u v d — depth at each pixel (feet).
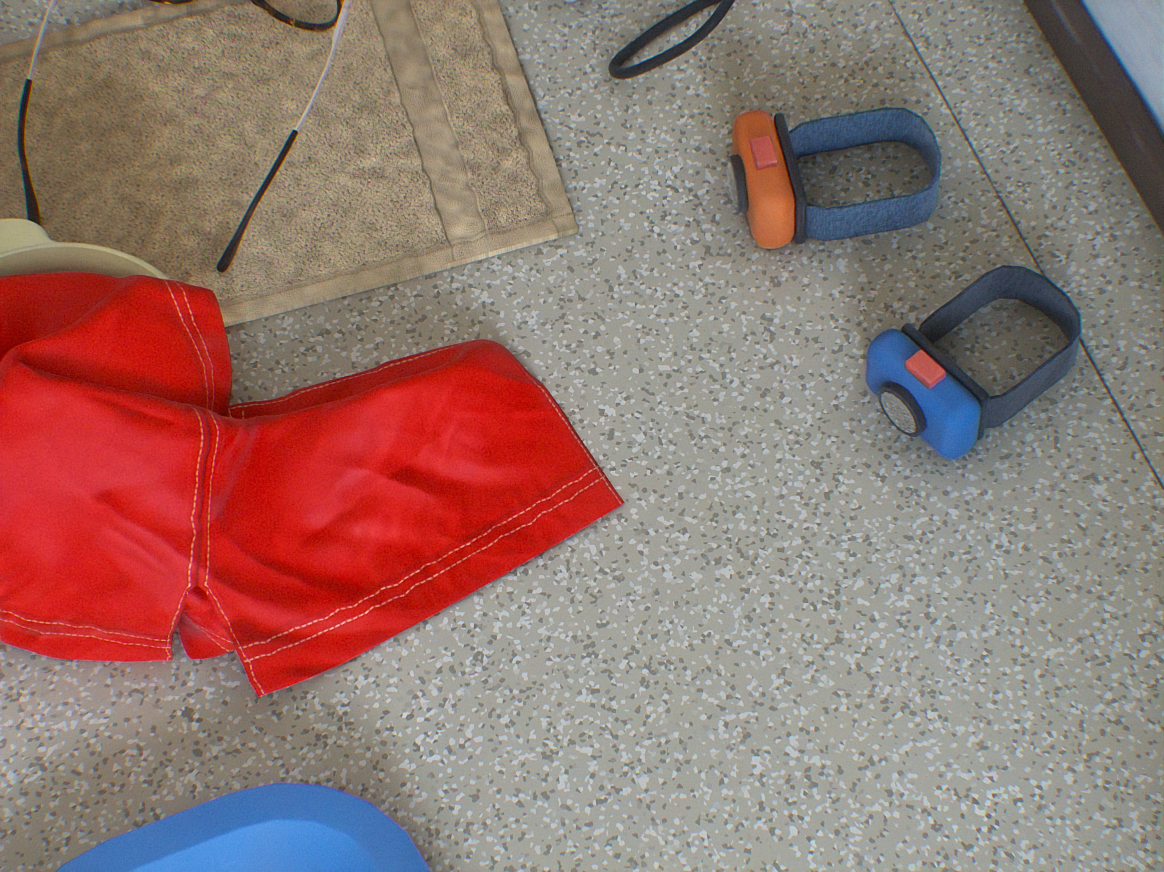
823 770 3.664
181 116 4.299
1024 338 4.012
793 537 3.856
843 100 4.264
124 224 4.193
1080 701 3.698
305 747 3.723
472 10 4.383
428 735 3.723
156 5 4.442
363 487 3.870
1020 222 4.122
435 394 3.902
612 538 3.871
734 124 4.105
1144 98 4.124
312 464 3.873
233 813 3.577
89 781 3.713
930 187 4.066
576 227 4.145
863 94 4.268
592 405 3.990
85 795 3.703
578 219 4.169
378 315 4.095
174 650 3.813
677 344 4.039
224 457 3.739
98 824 3.679
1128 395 3.950
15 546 3.677
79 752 3.737
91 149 4.274
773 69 4.304
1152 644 3.737
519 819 3.650
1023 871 3.573
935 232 4.121
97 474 3.661
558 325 4.068
